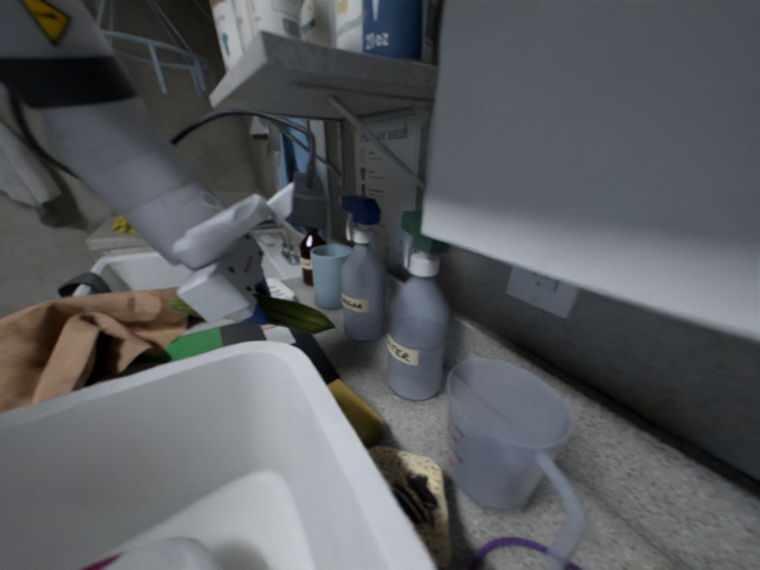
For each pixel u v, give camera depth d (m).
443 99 0.200
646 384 0.267
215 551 0.262
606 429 0.282
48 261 1.366
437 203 0.223
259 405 0.290
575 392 0.296
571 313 0.301
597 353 0.291
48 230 1.329
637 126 0.124
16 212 1.276
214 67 1.370
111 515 0.257
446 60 0.193
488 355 0.379
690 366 0.243
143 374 0.246
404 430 0.363
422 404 0.399
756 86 0.103
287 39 0.235
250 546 0.263
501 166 0.173
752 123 0.105
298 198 0.237
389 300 0.575
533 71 0.151
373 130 0.528
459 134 0.194
